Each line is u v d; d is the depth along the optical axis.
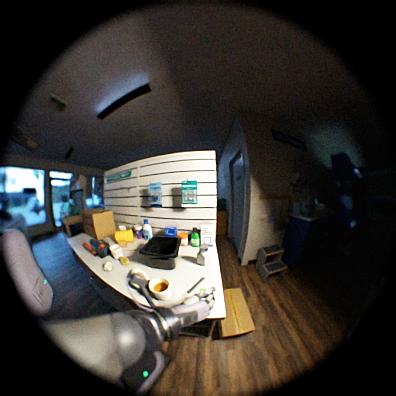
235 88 0.607
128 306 0.184
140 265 0.295
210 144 2.550
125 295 0.129
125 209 0.627
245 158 1.215
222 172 3.294
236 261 1.365
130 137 1.589
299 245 0.739
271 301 0.427
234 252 1.663
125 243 0.410
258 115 1.014
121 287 0.150
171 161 0.585
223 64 0.281
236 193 2.029
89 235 0.364
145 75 0.323
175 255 0.287
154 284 0.185
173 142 2.327
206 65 0.314
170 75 0.416
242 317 0.294
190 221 0.591
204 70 0.383
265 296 0.525
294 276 0.591
